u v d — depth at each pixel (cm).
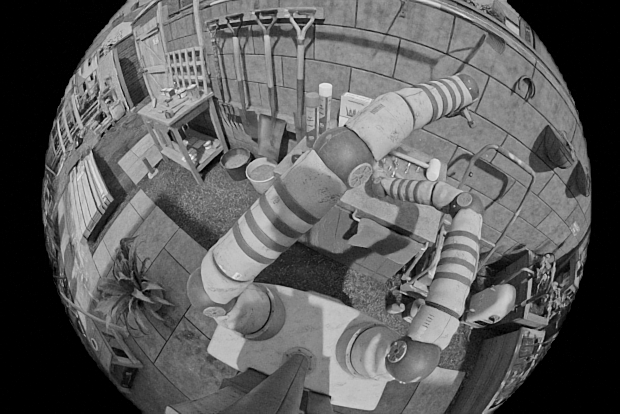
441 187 55.4
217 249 35.0
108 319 65.1
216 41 115.7
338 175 30.6
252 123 152.6
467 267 37.0
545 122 51.0
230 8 89.3
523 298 84.4
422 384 94.1
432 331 31.8
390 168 101.3
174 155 191.8
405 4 57.0
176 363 96.6
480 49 54.0
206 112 189.8
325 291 140.0
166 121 130.9
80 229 121.4
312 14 73.8
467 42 55.7
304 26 87.8
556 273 88.6
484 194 106.2
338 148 29.5
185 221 169.1
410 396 89.4
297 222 32.3
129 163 217.5
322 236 130.5
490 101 68.9
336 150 29.6
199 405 14.5
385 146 31.0
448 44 62.4
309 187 30.8
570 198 55.2
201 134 211.3
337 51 92.9
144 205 177.2
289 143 166.6
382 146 30.8
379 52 83.3
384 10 64.5
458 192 50.4
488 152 87.5
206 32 111.0
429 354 29.4
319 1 72.6
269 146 151.8
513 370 52.1
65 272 101.7
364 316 55.3
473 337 109.5
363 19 72.8
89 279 115.6
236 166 188.4
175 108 142.6
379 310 131.3
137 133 262.0
